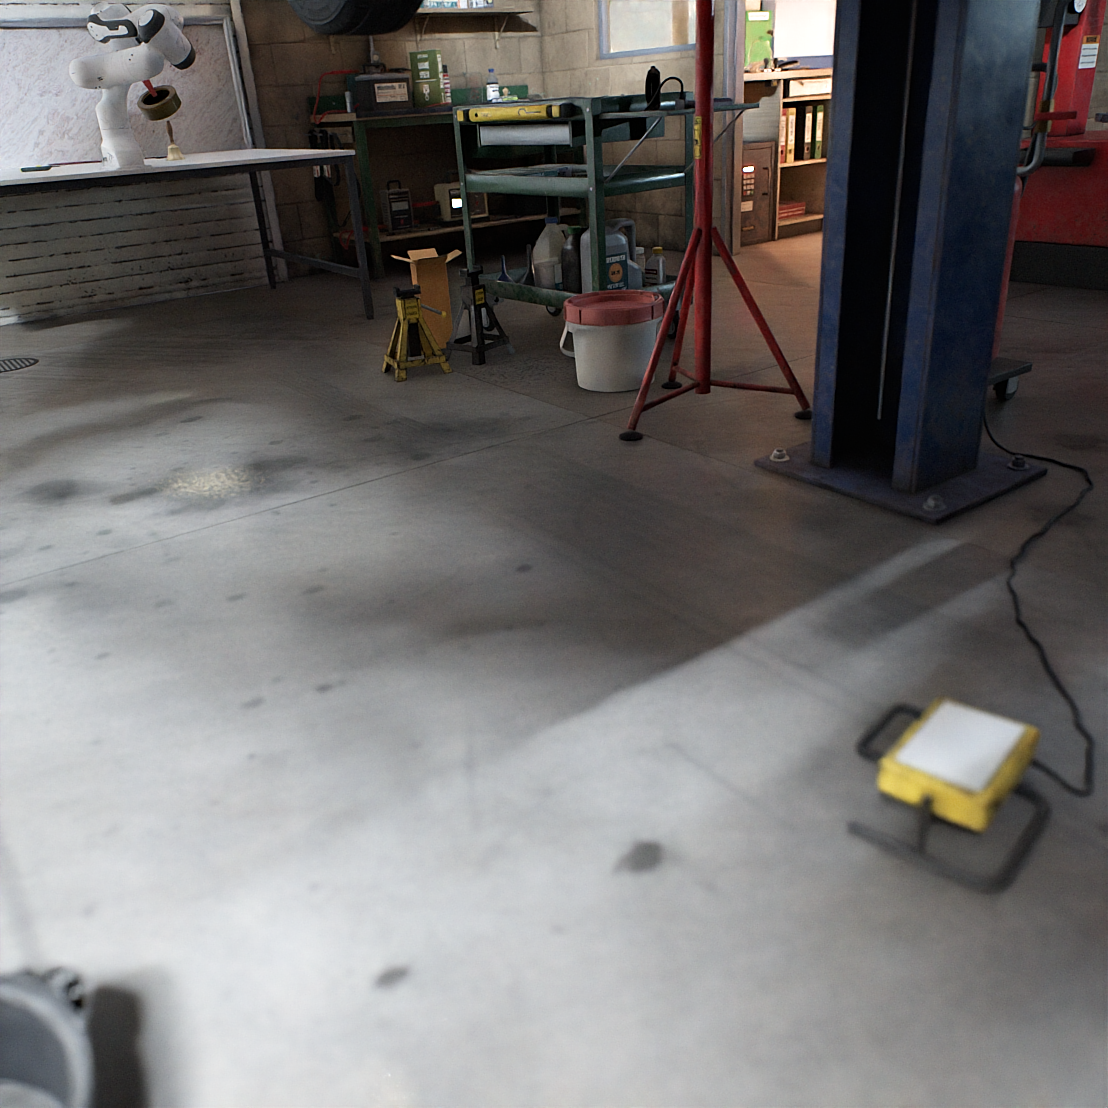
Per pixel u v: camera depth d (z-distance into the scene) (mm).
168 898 1199
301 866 1235
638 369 3088
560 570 1962
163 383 3571
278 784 1389
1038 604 1724
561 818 1287
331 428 2939
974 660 1573
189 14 4919
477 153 5929
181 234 5192
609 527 2143
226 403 3269
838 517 2117
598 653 1662
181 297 5295
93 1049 1010
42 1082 958
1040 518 2050
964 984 1018
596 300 3225
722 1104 914
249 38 5160
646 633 1713
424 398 3179
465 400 3129
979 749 1181
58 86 4543
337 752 1450
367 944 1114
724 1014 1002
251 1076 970
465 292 3536
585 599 1843
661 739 1431
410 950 1102
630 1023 998
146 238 5098
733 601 1801
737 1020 994
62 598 1984
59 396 3487
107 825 1331
